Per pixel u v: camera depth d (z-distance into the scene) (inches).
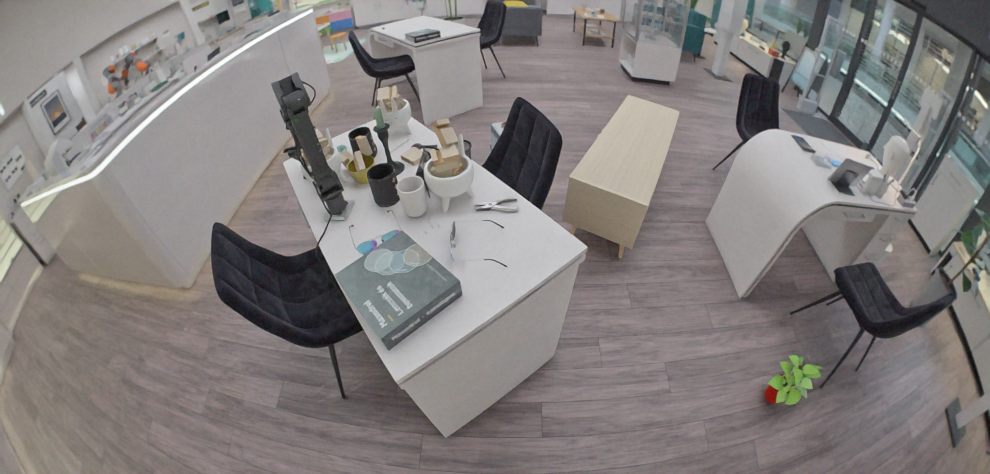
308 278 49.57
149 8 123.12
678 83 142.81
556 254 36.06
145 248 54.43
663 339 59.00
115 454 36.18
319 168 36.97
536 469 45.47
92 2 72.98
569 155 99.25
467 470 45.76
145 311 64.04
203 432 45.76
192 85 63.18
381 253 34.80
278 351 59.37
